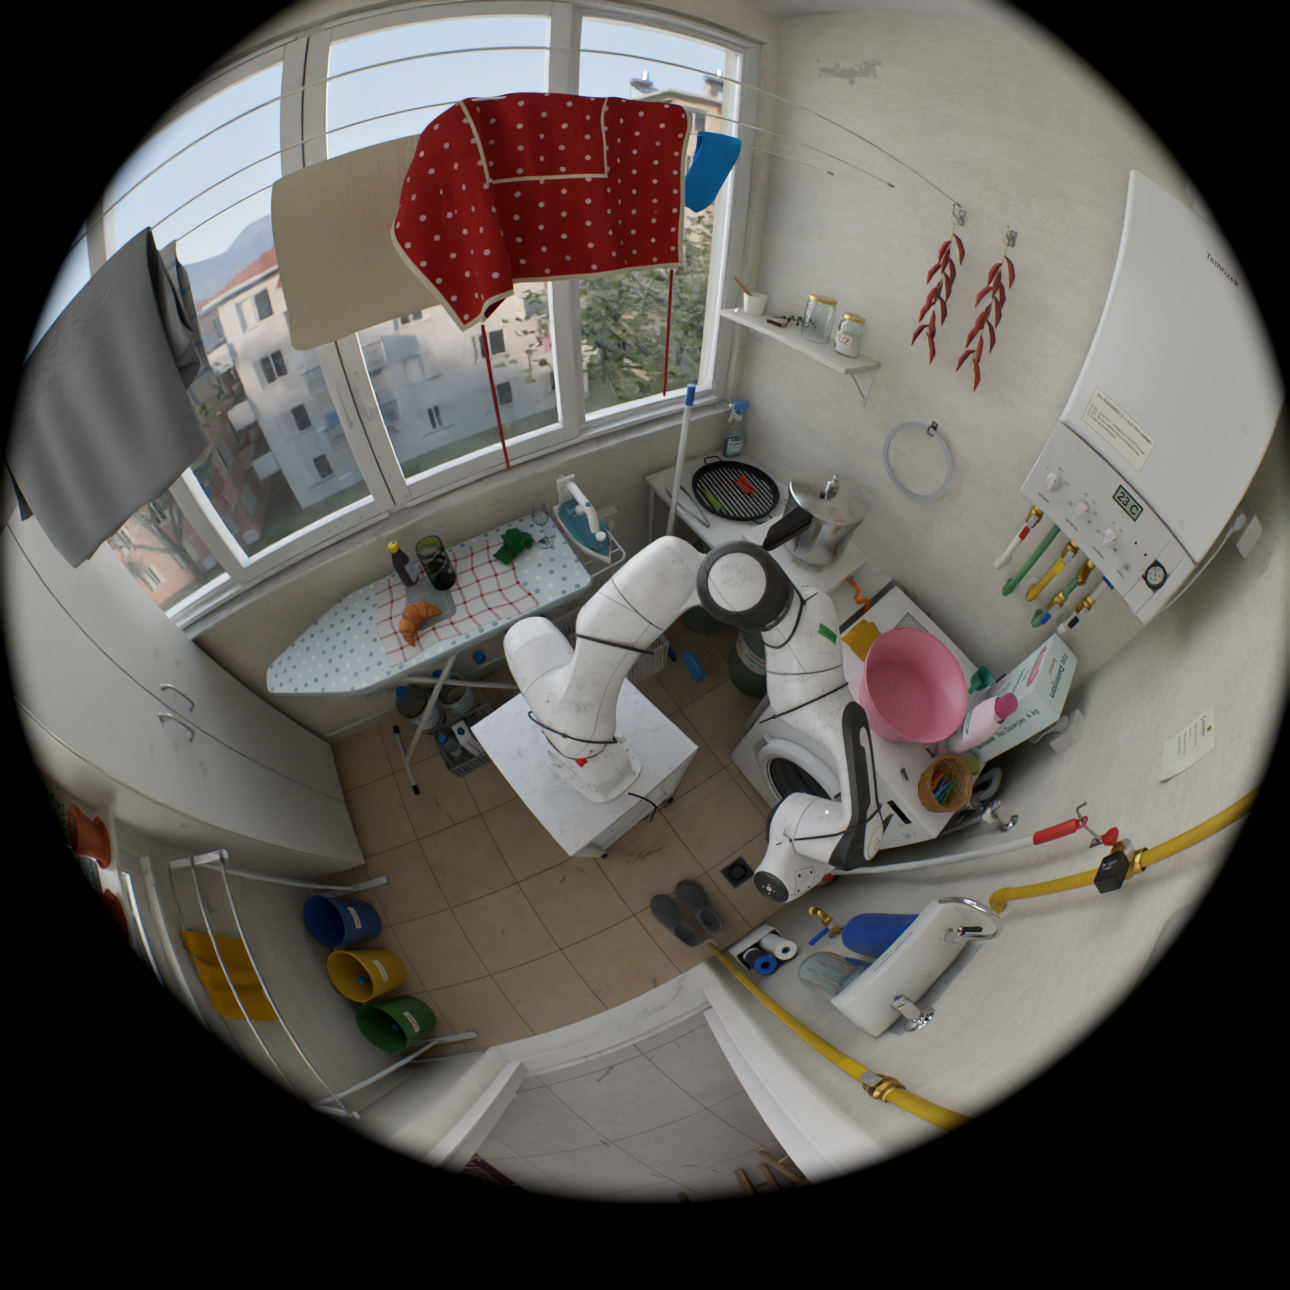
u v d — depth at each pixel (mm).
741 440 1612
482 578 1108
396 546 979
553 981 904
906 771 782
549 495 1379
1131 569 368
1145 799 179
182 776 415
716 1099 467
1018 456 730
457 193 334
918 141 493
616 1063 631
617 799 790
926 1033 160
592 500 1512
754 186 942
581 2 288
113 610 347
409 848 1208
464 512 1217
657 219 507
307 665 860
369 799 1316
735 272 1184
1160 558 302
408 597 1044
